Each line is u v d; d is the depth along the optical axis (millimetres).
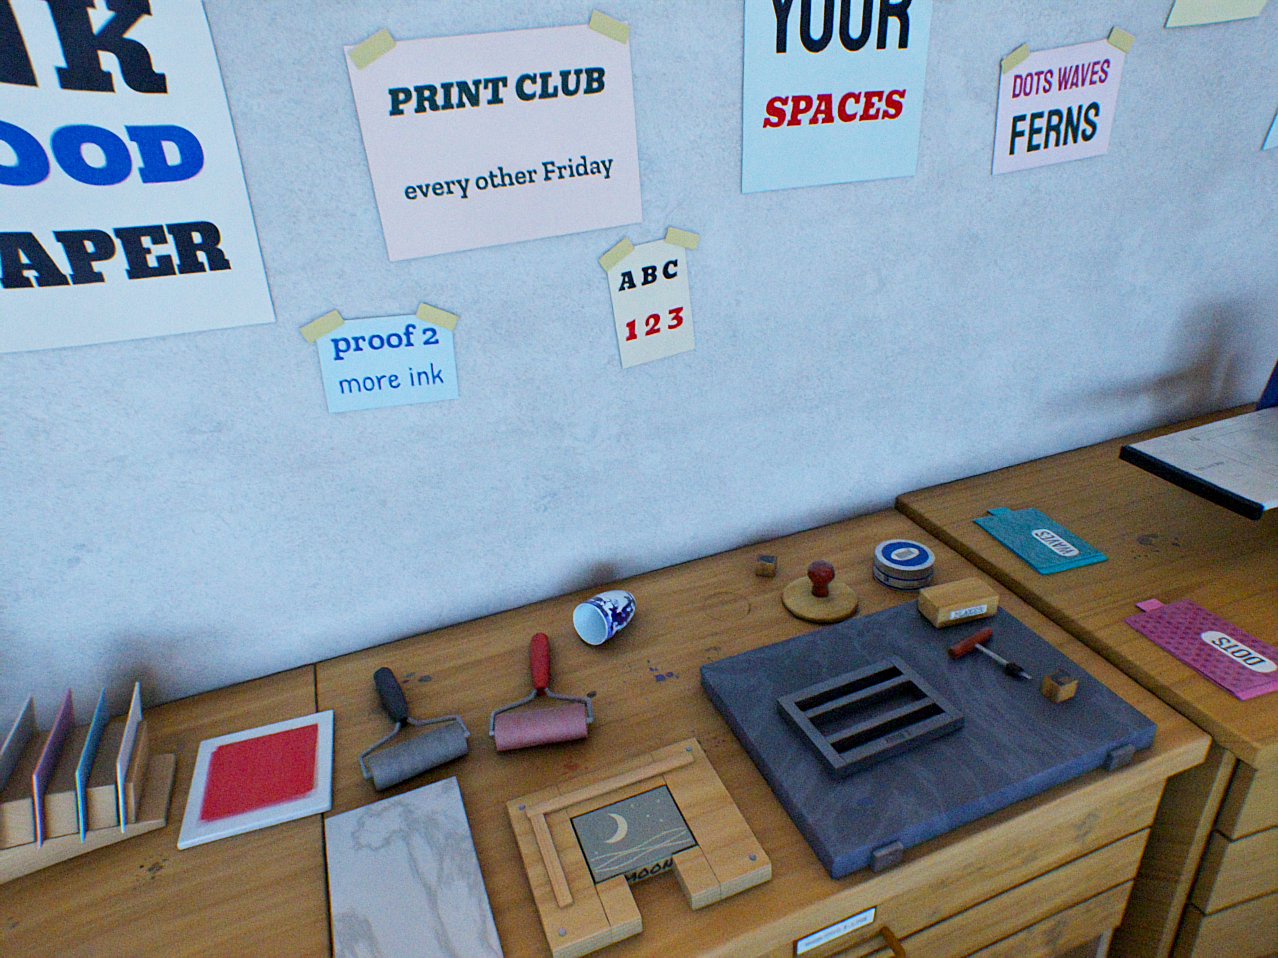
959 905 861
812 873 766
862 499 1319
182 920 759
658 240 1005
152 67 756
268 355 900
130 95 759
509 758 911
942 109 1076
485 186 906
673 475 1164
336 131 834
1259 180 1340
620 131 934
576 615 1074
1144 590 1082
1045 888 919
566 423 1067
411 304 933
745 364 1130
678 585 1182
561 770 892
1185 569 1118
